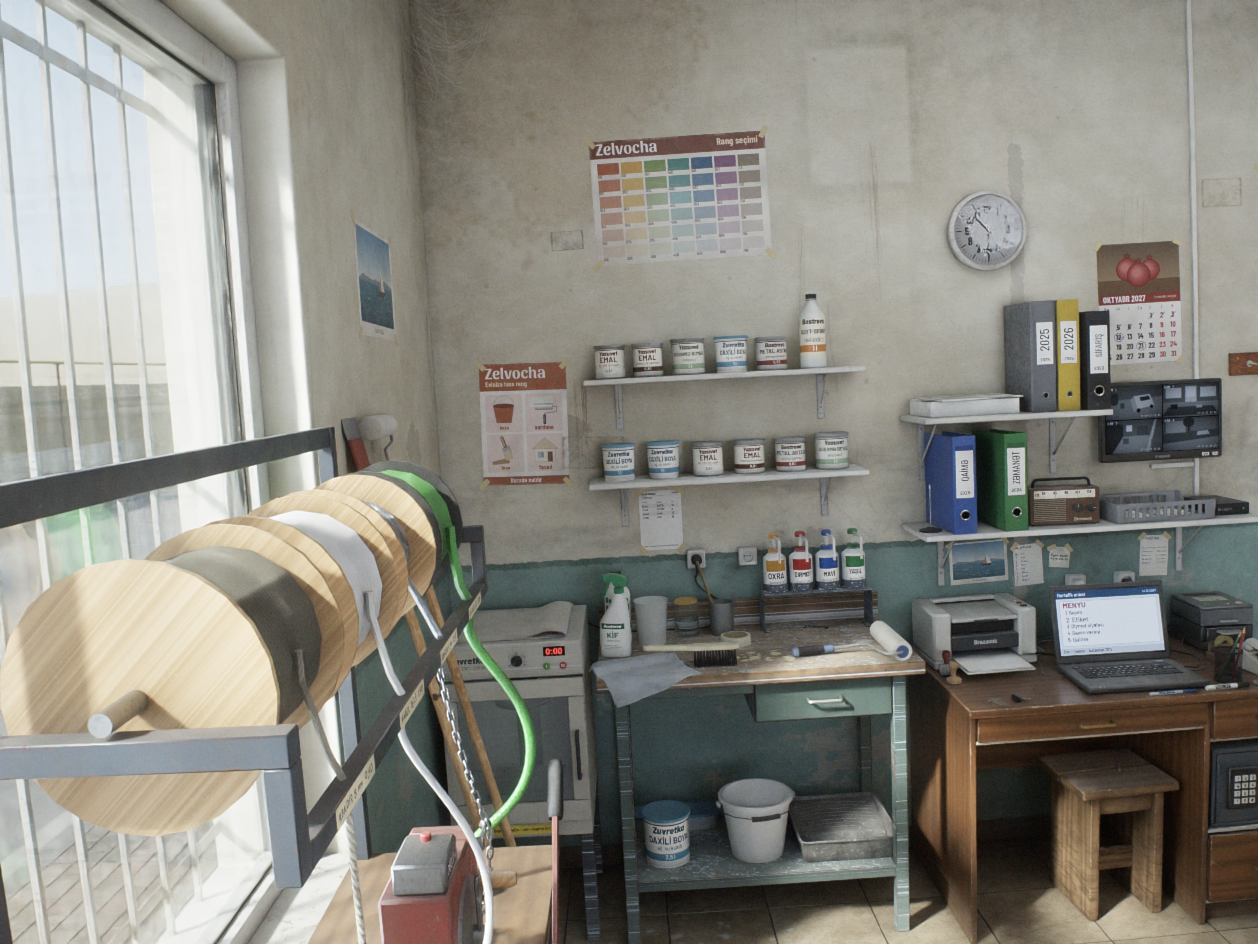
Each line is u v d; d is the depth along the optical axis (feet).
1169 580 11.687
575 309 11.296
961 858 10.003
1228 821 9.744
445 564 6.424
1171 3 11.060
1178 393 11.180
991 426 11.485
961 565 11.629
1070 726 9.539
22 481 3.134
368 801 7.635
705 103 11.102
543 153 11.129
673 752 11.796
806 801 11.239
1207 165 11.237
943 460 10.837
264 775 2.742
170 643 2.927
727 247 11.252
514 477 11.463
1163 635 10.473
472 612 5.990
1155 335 11.408
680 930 10.400
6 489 3.036
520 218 11.193
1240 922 9.793
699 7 11.002
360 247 8.330
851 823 10.789
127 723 2.948
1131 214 11.278
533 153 11.127
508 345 11.323
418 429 10.321
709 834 11.010
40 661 2.927
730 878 10.051
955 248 11.169
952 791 10.212
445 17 10.974
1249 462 11.567
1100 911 10.217
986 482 11.100
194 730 2.804
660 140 11.131
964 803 9.838
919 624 11.192
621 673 9.874
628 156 11.143
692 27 11.021
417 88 11.042
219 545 3.621
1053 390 10.576
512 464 11.448
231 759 2.737
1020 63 11.104
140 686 2.938
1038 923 10.086
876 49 11.070
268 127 6.612
